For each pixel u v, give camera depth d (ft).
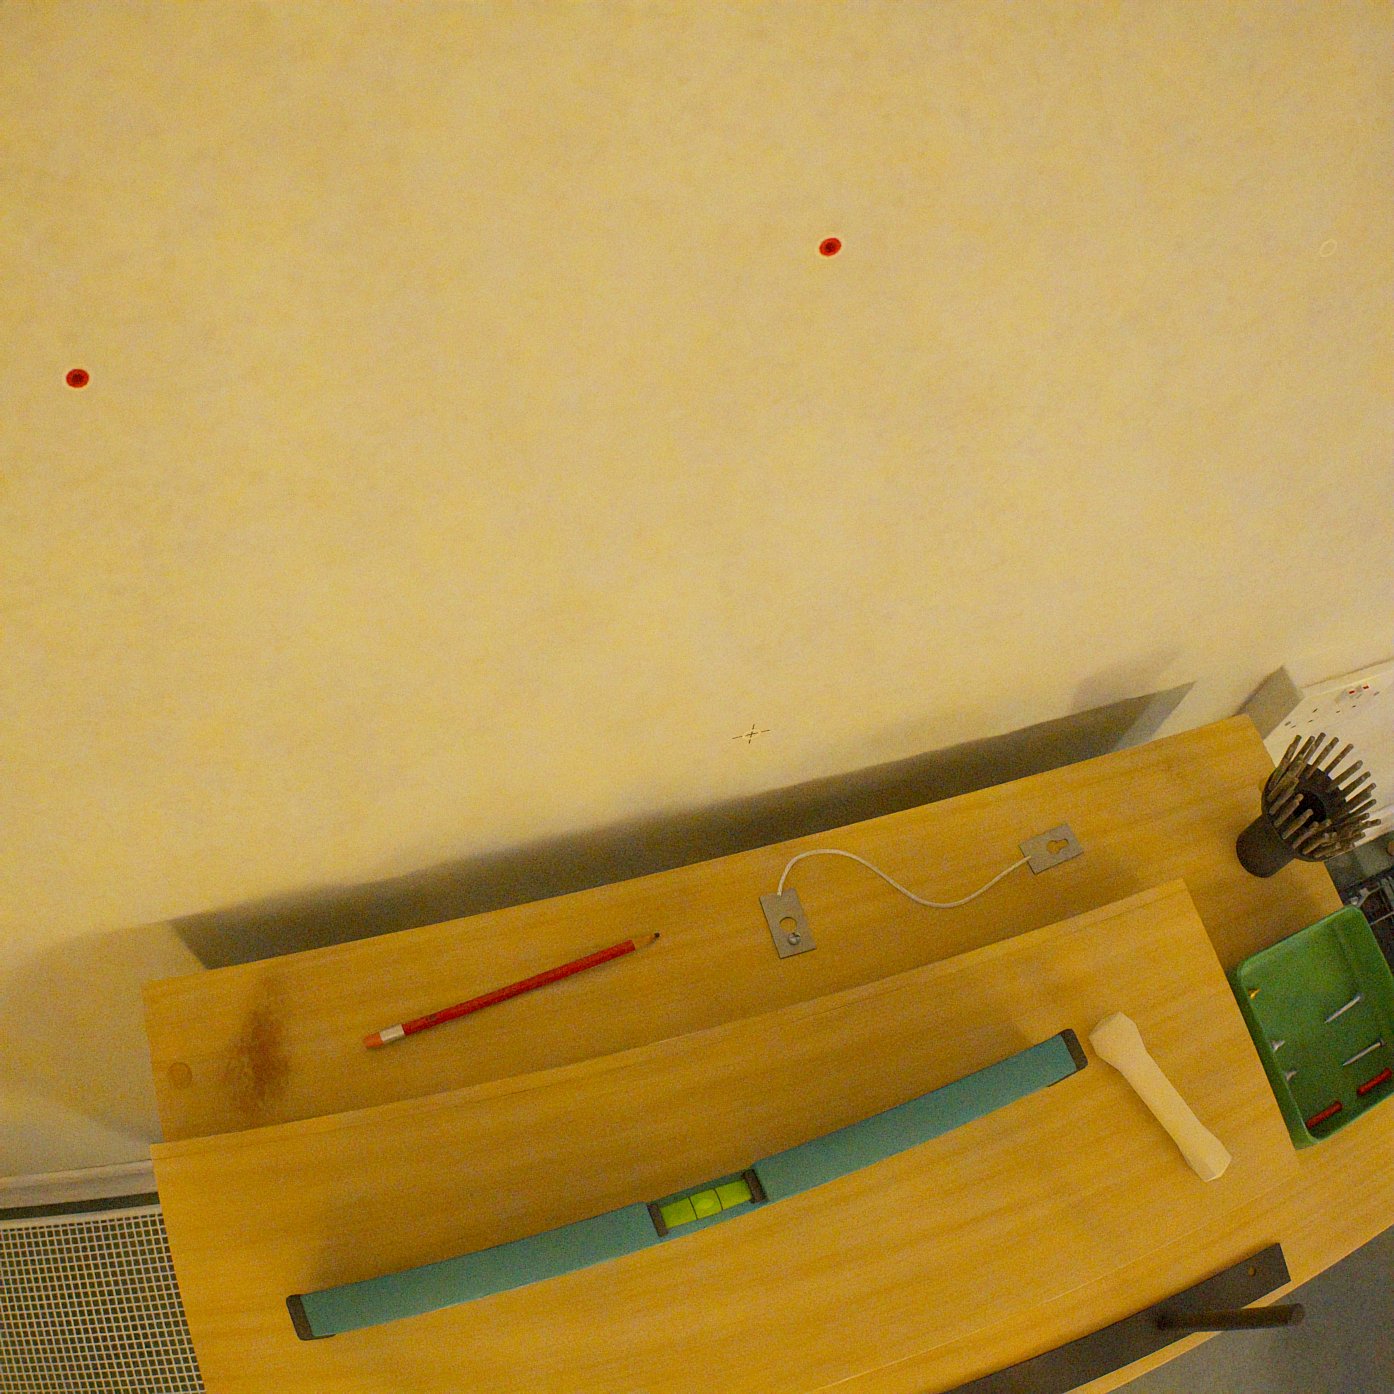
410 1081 1.809
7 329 0.815
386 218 0.885
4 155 0.669
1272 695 2.662
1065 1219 1.651
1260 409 1.550
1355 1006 2.003
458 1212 1.587
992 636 1.948
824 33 0.837
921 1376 1.602
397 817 1.866
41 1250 3.407
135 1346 3.282
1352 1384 3.835
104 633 1.220
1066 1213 1.657
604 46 0.797
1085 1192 1.678
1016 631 1.960
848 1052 1.788
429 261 0.943
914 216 1.060
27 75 0.619
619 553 1.425
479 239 0.940
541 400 1.148
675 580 1.515
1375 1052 1.949
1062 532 1.705
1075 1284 1.590
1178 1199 1.674
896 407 1.329
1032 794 2.220
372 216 0.877
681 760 2.000
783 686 1.873
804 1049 1.785
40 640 1.184
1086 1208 1.662
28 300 0.800
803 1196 1.653
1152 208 1.121
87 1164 3.668
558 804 2.007
